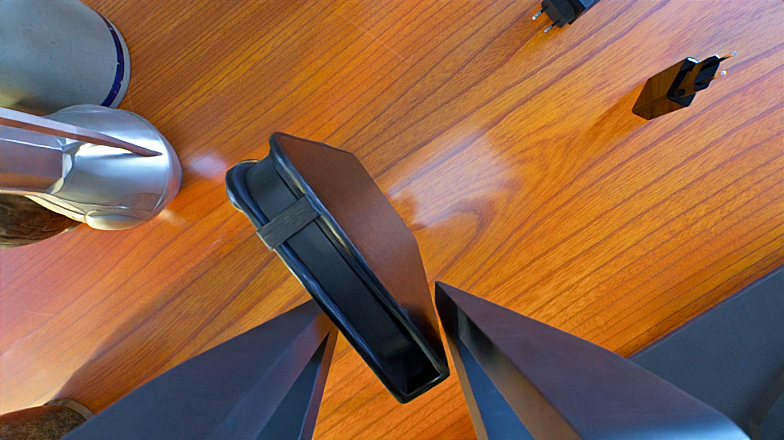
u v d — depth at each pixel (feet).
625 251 1.109
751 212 1.080
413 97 1.125
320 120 1.147
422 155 1.133
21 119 0.613
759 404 0.993
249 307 1.195
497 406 0.242
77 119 0.862
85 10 1.040
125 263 1.214
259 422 0.171
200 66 1.162
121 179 0.900
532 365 0.170
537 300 1.134
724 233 1.088
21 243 1.034
